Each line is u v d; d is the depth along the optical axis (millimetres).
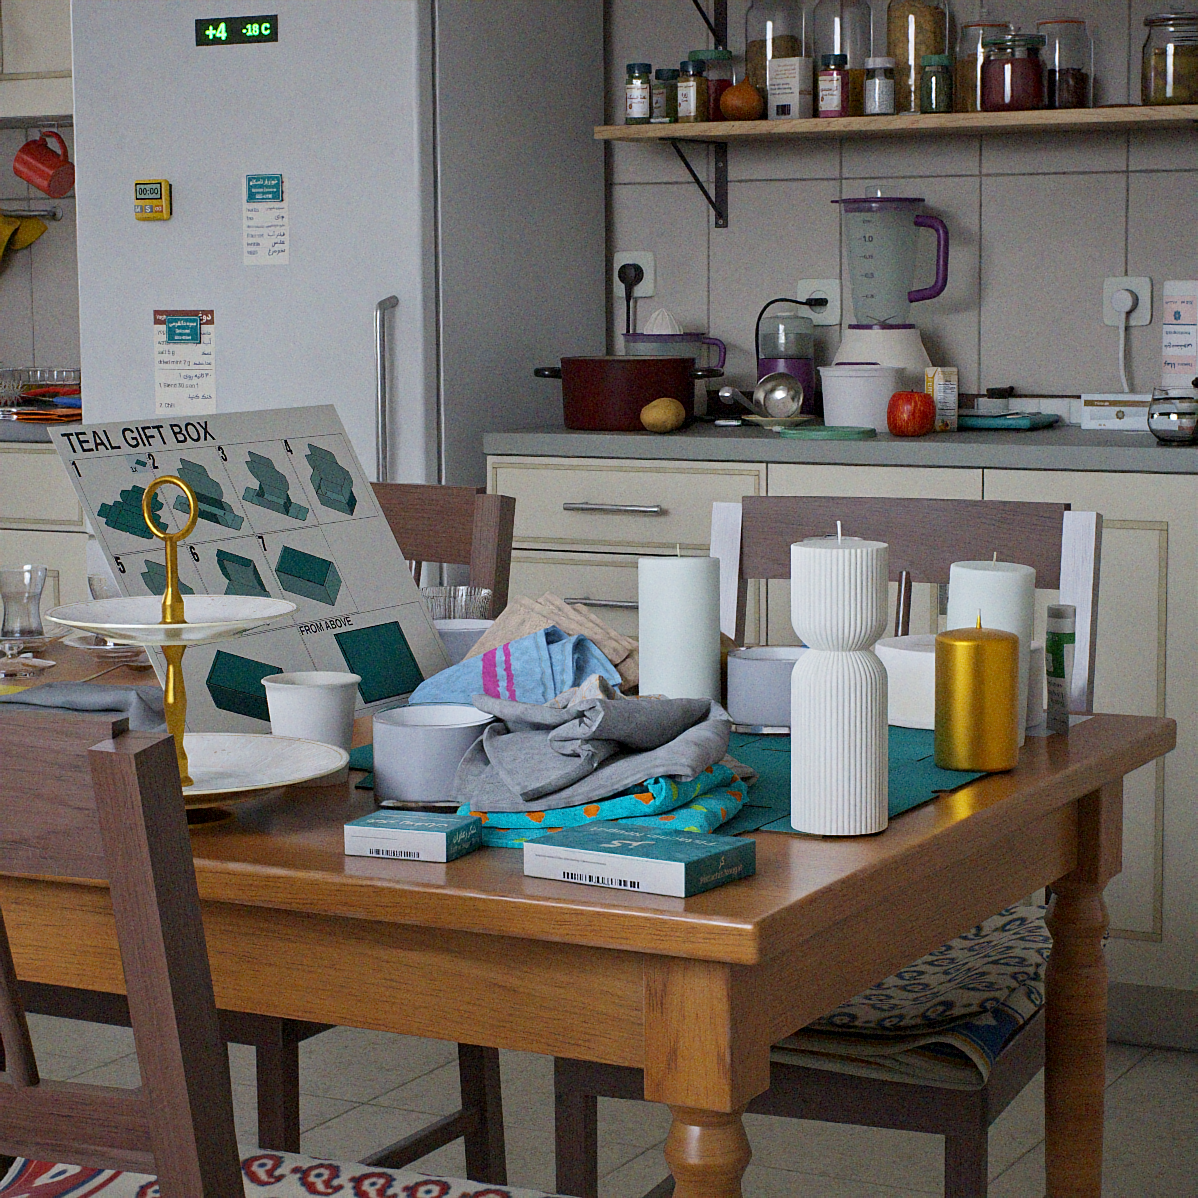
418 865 1940
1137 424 4428
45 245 5669
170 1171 1615
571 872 1881
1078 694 2923
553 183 4832
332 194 4530
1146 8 4552
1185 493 4003
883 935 2107
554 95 4820
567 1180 2737
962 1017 2520
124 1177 2110
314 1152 3727
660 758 2011
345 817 2114
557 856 1886
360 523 2609
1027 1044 2732
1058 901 2527
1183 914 4071
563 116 4851
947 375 4398
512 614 2612
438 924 1879
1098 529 2943
